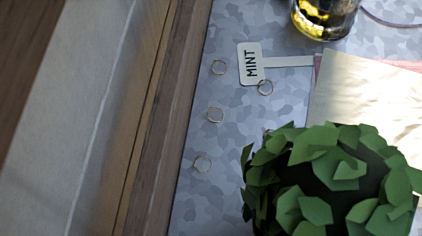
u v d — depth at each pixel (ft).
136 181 1.072
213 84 1.602
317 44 1.670
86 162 1.241
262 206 0.886
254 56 1.645
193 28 1.346
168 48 1.245
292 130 0.830
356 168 0.709
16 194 0.840
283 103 1.560
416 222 1.353
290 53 1.654
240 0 1.777
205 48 1.675
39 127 0.908
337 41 1.675
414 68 1.602
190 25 1.284
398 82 1.572
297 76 1.608
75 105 1.094
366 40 1.674
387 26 1.703
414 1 1.760
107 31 1.258
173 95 1.177
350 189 0.710
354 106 1.532
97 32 1.177
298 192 0.760
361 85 1.570
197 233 1.363
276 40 1.683
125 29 1.448
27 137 0.859
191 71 1.440
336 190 0.711
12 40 0.416
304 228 0.757
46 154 0.959
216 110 1.555
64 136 1.050
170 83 1.193
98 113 1.309
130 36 1.505
